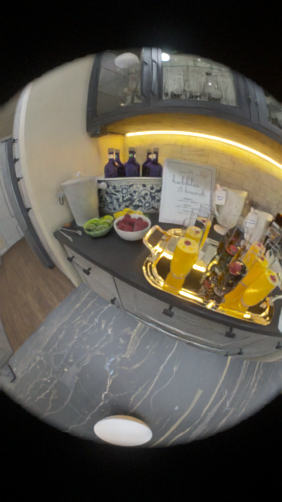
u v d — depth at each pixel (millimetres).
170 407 97
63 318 280
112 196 543
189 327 399
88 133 390
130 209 557
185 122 285
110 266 348
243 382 94
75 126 308
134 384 161
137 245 424
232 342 319
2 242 1467
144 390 147
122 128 425
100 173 606
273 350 195
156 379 172
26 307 897
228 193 384
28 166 246
